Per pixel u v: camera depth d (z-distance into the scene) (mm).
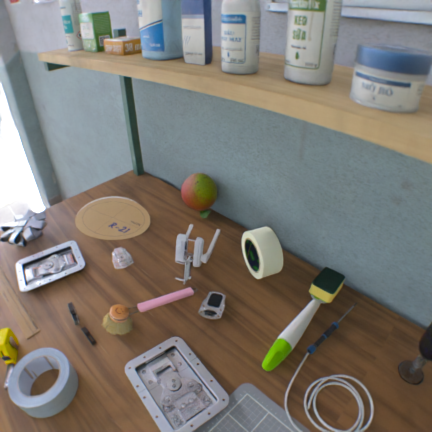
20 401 448
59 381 480
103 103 1223
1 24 1635
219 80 354
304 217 748
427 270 565
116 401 503
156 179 1121
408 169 515
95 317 650
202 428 466
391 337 593
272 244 683
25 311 650
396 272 621
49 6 1208
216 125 822
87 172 1719
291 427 463
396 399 489
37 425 461
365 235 643
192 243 845
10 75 1791
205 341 607
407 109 267
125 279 741
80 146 1628
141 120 1073
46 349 528
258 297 696
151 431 463
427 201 512
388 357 557
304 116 297
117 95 1116
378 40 453
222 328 632
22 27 1554
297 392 515
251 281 735
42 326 624
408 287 613
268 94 315
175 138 978
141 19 458
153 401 490
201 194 856
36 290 706
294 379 536
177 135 963
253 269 739
